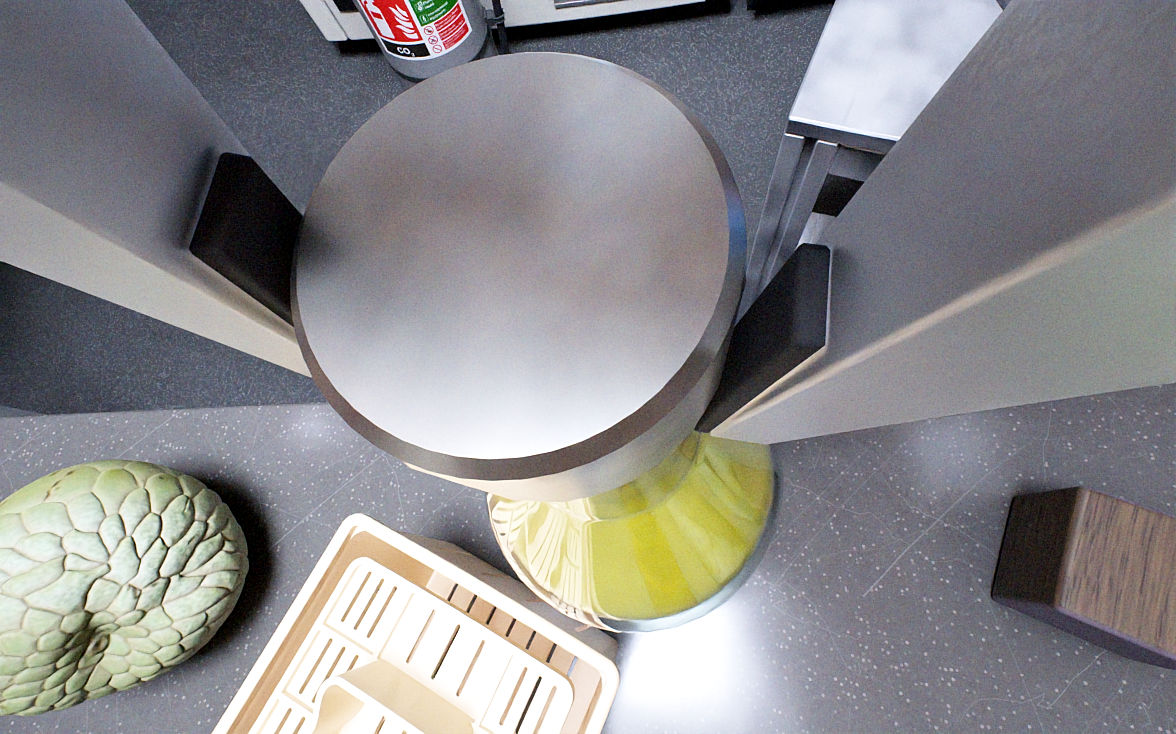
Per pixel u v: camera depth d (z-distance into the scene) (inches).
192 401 55.48
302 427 14.52
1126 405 12.32
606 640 11.28
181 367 56.63
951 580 11.80
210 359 56.50
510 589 10.77
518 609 8.88
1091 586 9.83
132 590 10.99
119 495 11.37
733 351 2.11
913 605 11.76
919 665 11.49
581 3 56.41
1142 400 12.31
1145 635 9.59
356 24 59.29
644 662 12.06
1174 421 12.15
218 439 14.71
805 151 19.04
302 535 13.76
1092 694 11.13
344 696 8.41
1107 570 9.86
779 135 55.30
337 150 61.56
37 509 10.89
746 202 53.85
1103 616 9.71
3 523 10.77
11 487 15.02
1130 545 9.92
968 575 11.80
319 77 64.40
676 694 11.84
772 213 22.09
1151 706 11.01
